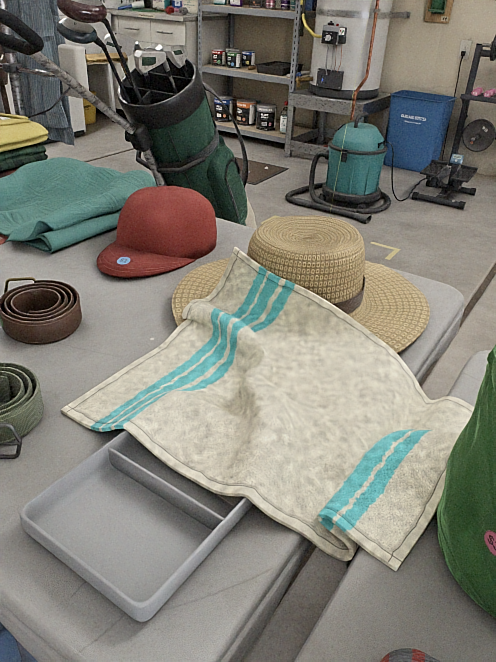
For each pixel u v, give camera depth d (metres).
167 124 1.550
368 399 0.638
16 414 0.548
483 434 0.394
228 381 0.656
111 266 0.879
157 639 0.403
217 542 0.460
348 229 0.796
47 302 0.768
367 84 3.901
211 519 0.473
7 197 1.076
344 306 0.753
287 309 0.733
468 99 3.607
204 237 0.945
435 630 0.418
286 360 0.686
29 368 0.668
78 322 0.743
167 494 0.499
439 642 0.411
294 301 0.726
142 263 0.887
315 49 3.914
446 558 0.454
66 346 0.711
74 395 0.630
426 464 0.520
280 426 0.532
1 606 0.437
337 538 0.508
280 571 0.465
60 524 0.479
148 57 1.389
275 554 0.467
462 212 3.406
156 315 0.785
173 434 0.552
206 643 0.402
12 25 1.091
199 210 0.931
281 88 4.720
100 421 0.585
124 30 4.644
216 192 1.778
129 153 4.180
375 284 0.882
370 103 3.896
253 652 1.124
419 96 4.111
